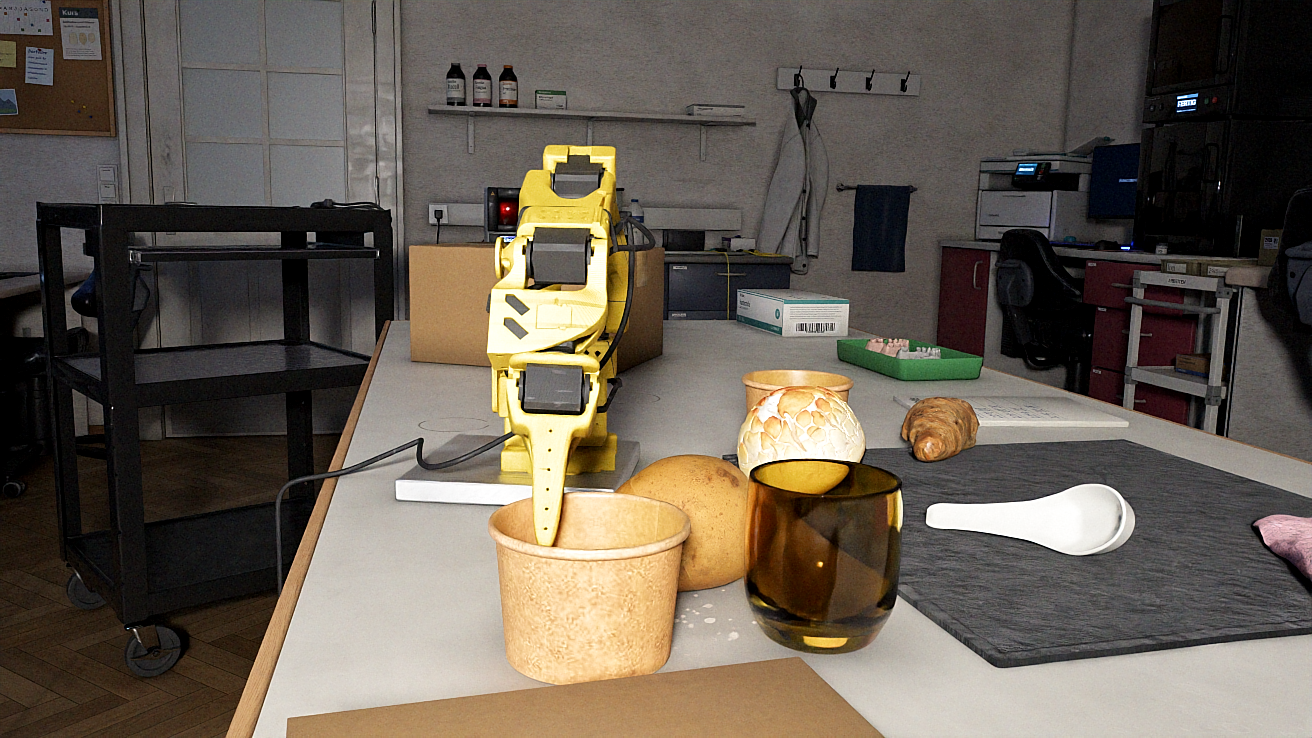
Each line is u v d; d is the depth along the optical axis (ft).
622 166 16.456
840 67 16.947
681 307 14.828
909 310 17.850
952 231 17.793
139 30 14.697
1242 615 1.895
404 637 1.756
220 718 7.266
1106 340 13.422
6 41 14.387
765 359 5.129
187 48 14.965
